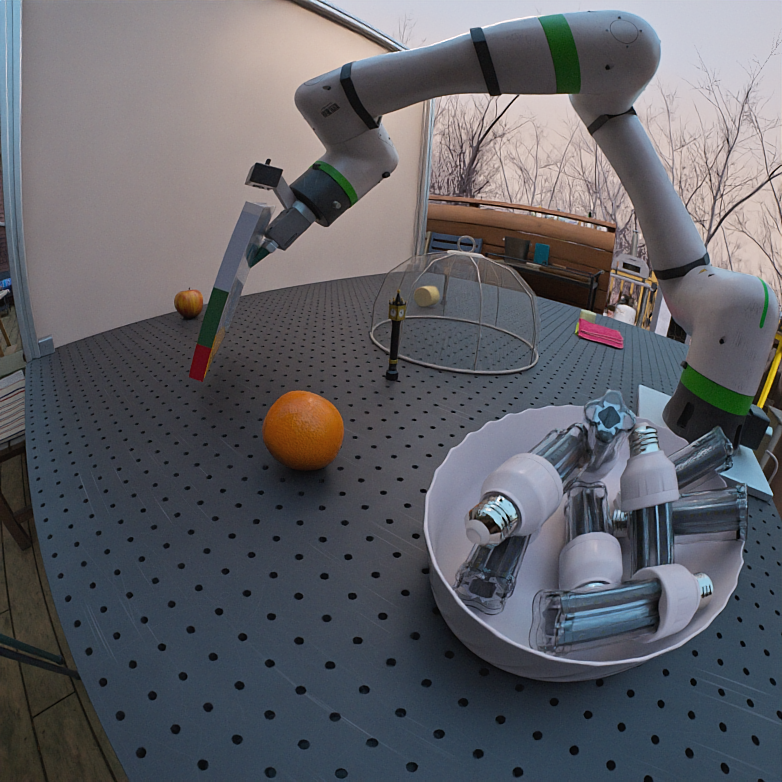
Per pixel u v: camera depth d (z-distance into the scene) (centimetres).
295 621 19.3
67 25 29.7
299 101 41.1
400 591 22.3
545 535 26.5
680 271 43.7
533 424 33.5
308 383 50.6
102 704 10.3
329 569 23.7
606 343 82.1
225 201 84.3
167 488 28.7
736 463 32.8
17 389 90.8
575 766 9.6
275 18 63.5
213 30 53.8
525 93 34.6
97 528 22.3
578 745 10.7
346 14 75.7
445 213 275.0
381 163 51.9
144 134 57.1
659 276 49.1
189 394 45.1
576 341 82.1
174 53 50.6
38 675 44.6
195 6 46.3
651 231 45.9
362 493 31.5
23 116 32.9
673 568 14.1
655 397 51.4
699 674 12.3
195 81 59.3
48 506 22.3
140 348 59.8
